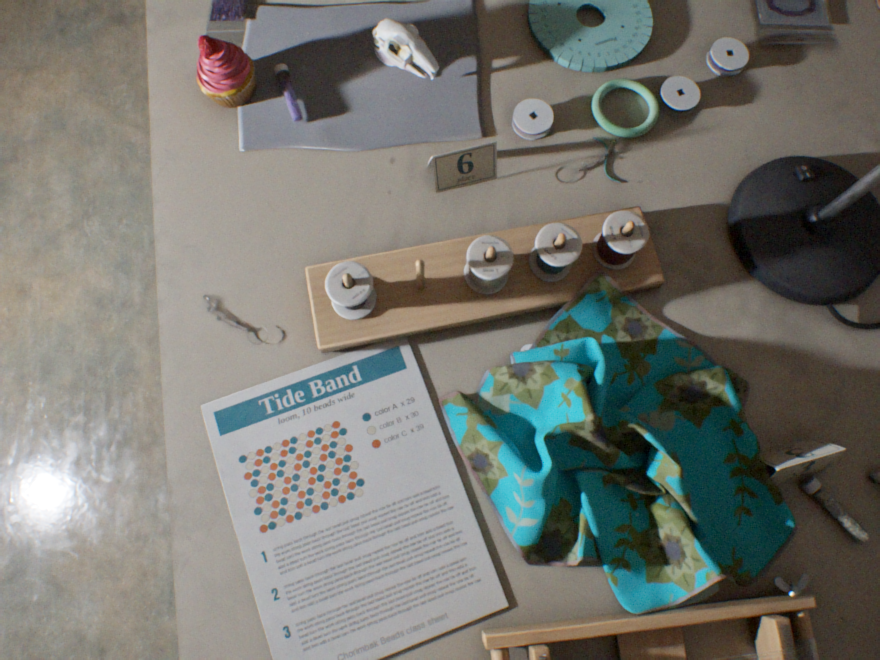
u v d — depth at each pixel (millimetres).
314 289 649
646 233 620
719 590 592
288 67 744
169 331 655
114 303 1438
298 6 769
